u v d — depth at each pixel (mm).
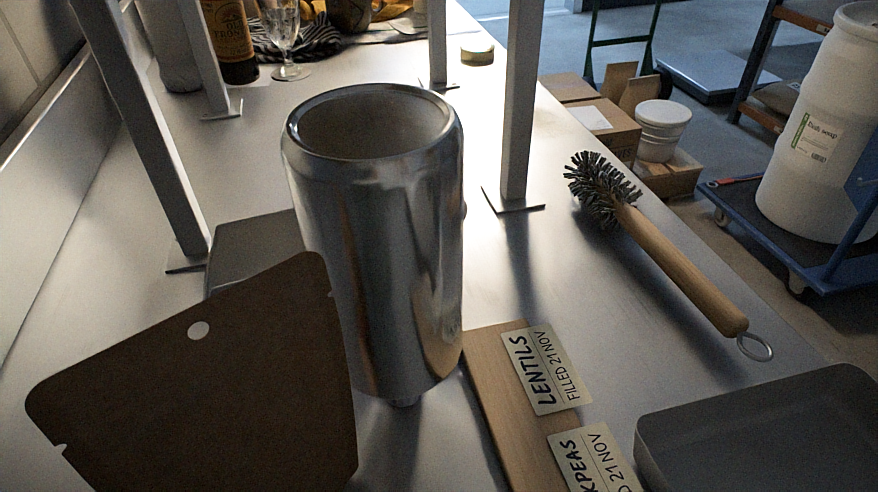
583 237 515
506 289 461
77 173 584
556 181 594
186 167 639
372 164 211
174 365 193
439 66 791
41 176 512
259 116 744
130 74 390
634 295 451
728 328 384
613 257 490
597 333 420
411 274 250
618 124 1879
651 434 338
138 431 193
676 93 2874
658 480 302
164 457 204
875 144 1380
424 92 261
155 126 418
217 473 222
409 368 295
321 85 825
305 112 250
